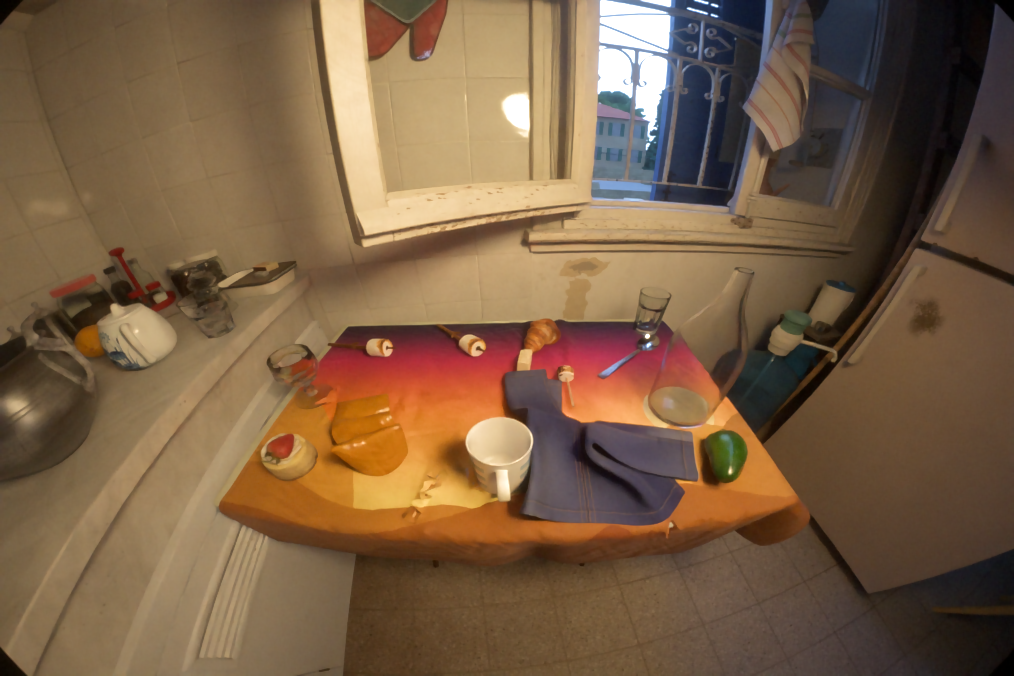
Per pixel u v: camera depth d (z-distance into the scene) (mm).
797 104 455
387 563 798
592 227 708
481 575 778
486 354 652
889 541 474
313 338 750
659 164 1033
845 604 516
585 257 789
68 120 312
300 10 333
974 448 333
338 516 329
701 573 725
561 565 802
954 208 336
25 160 273
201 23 295
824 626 481
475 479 388
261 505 328
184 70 347
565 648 575
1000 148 218
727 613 598
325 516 327
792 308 1021
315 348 755
